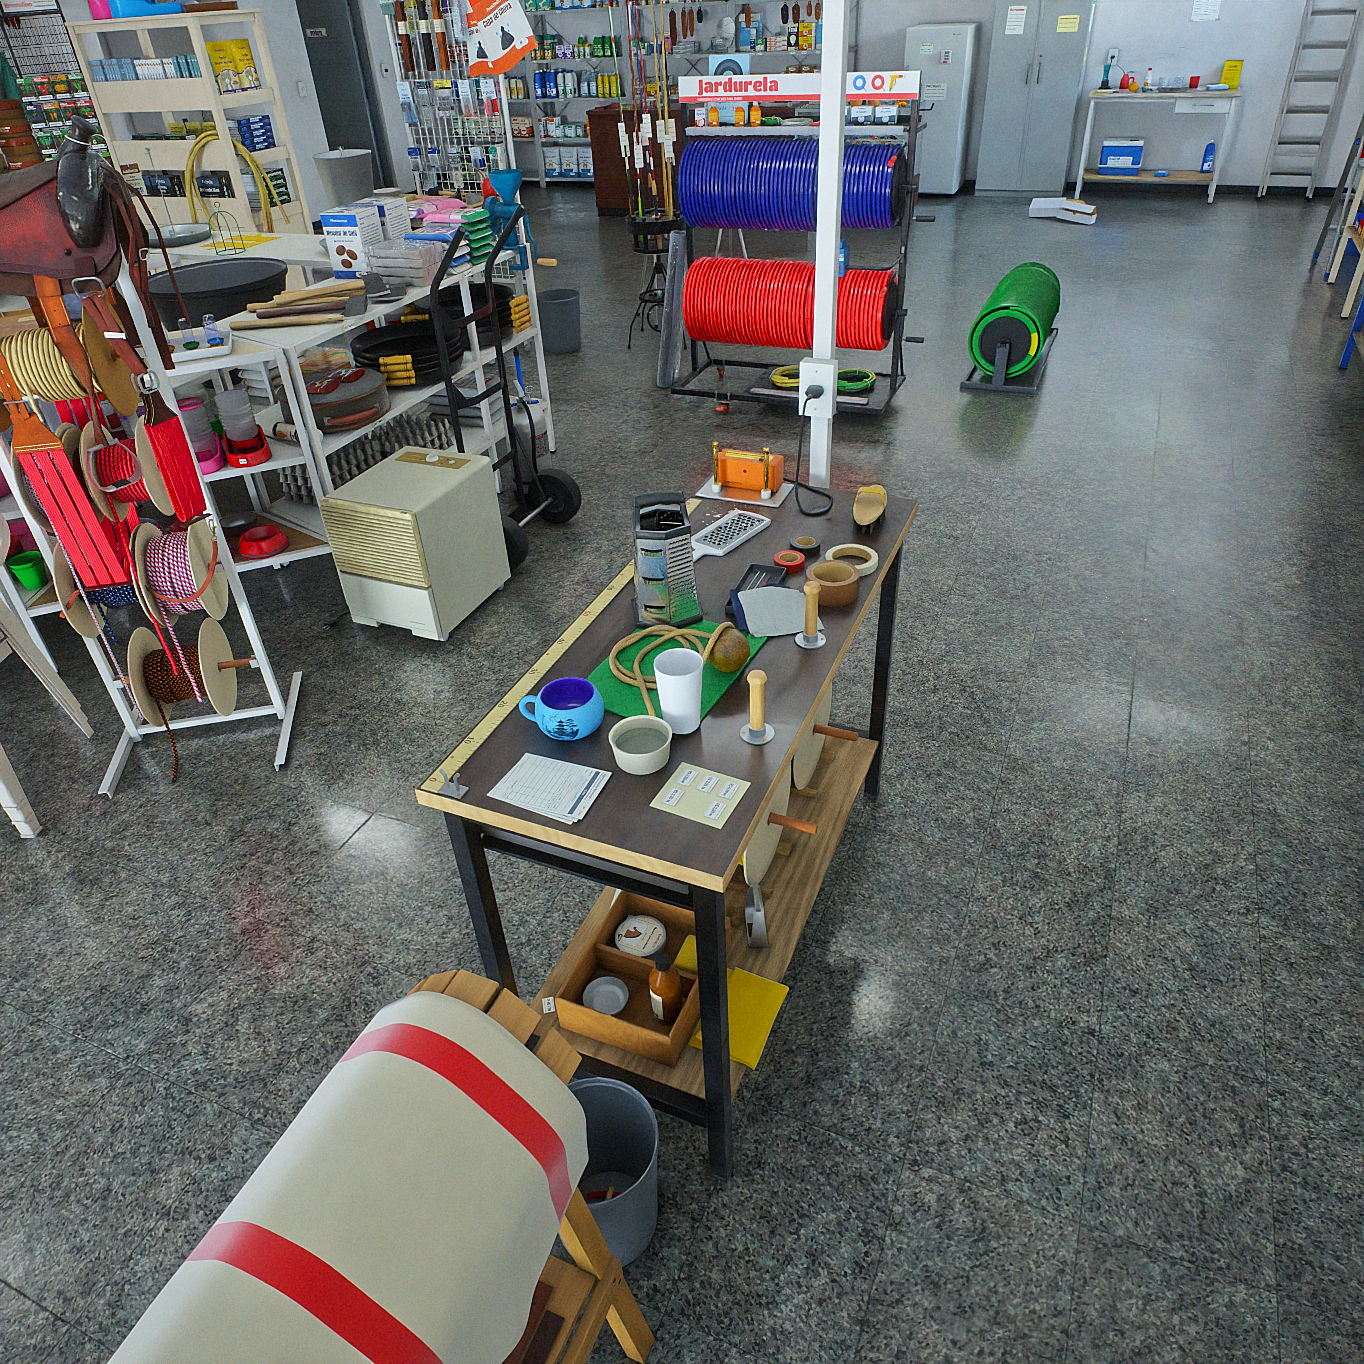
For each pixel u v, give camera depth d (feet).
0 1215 5.995
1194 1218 5.622
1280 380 16.370
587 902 7.826
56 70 23.011
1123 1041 6.571
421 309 13.311
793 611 5.875
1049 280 17.594
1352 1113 6.074
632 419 16.420
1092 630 10.590
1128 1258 5.469
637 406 16.912
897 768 8.936
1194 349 17.853
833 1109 6.291
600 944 6.347
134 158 21.771
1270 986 6.854
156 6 20.099
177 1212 5.960
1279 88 27.226
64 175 6.820
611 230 29.193
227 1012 7.142
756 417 16.199
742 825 4.471
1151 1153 5.944
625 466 14.838
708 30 32.263
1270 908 7.410
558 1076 4.030
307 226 23.009
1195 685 9.705
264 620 11.686
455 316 13.184
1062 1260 5.480
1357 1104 6.119
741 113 14.596
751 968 6.432
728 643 5.226
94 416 7.531
